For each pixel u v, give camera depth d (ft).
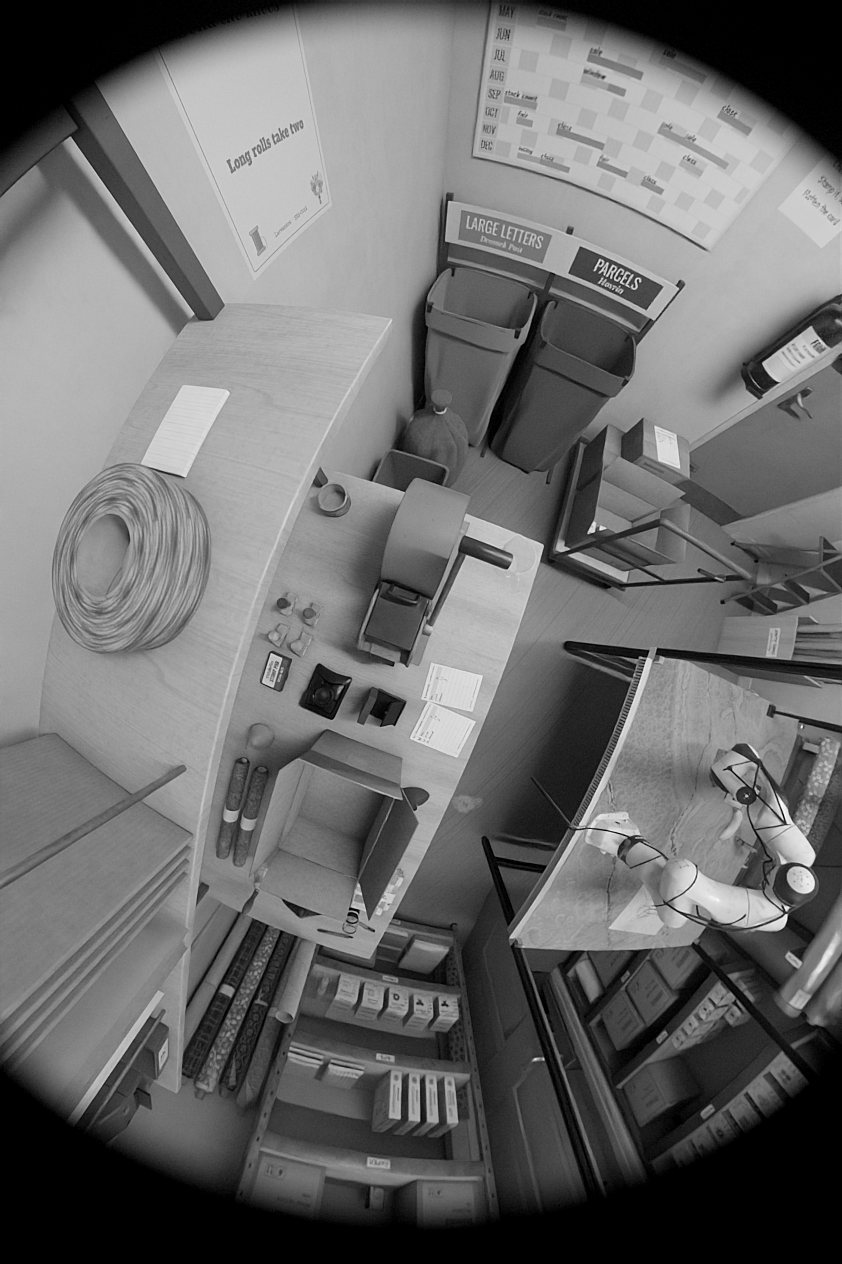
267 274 1.036
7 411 0.429
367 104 0.670
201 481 0.756
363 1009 2.983
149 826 0.645
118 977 0.410
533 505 5.427
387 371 3.155
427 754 2.403
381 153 1.010
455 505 1.661
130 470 0.599
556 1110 1.181
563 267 2.272
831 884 1.899
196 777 0.721
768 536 4.671
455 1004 3.209
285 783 1.699
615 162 1.126
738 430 3.176
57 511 0.702
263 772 2.286
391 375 3.332
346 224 1.239
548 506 5.428
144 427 0.765
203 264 0.736
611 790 2.877
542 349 2.739
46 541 0.694
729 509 4.801
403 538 1.648
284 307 0.785
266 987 3.082
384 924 2.320
